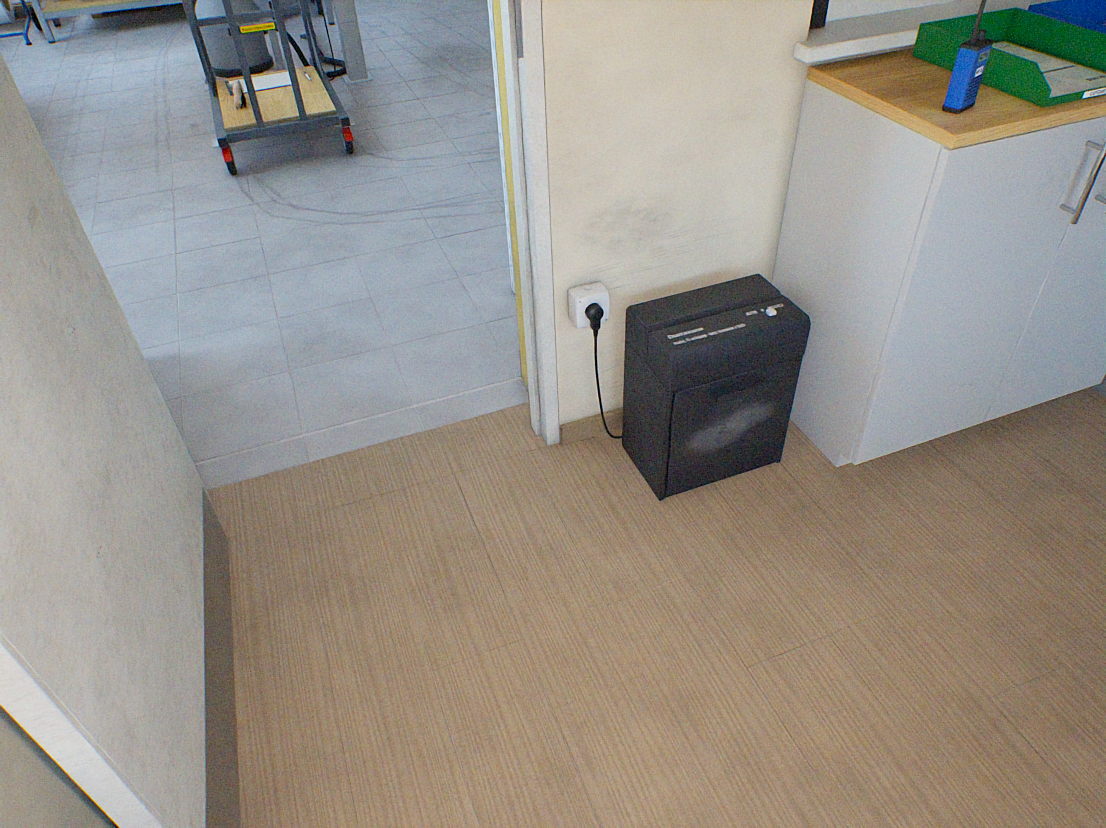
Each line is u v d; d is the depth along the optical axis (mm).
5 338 906
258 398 2251
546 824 1339
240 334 2503
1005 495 1865
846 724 1453
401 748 1450
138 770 969
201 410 2220
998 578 1686
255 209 3185
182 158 3618
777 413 1834
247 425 2163
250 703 1530
